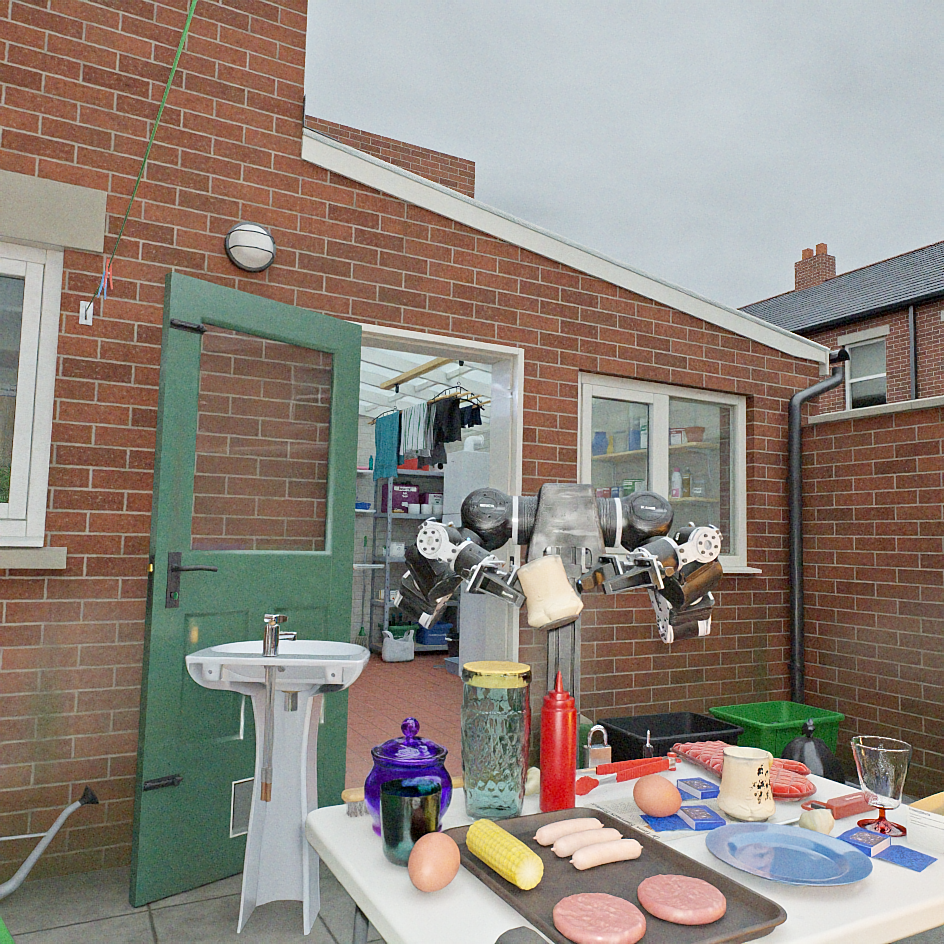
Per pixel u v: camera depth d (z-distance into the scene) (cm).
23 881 248.8
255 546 269.2
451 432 522.6
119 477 269.3
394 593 741.8
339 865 99.2
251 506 289.7
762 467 416.8
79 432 264.4
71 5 271.6
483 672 112.9
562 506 147.0
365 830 108.7
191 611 249.0
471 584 113.6
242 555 263.3
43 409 264.6
